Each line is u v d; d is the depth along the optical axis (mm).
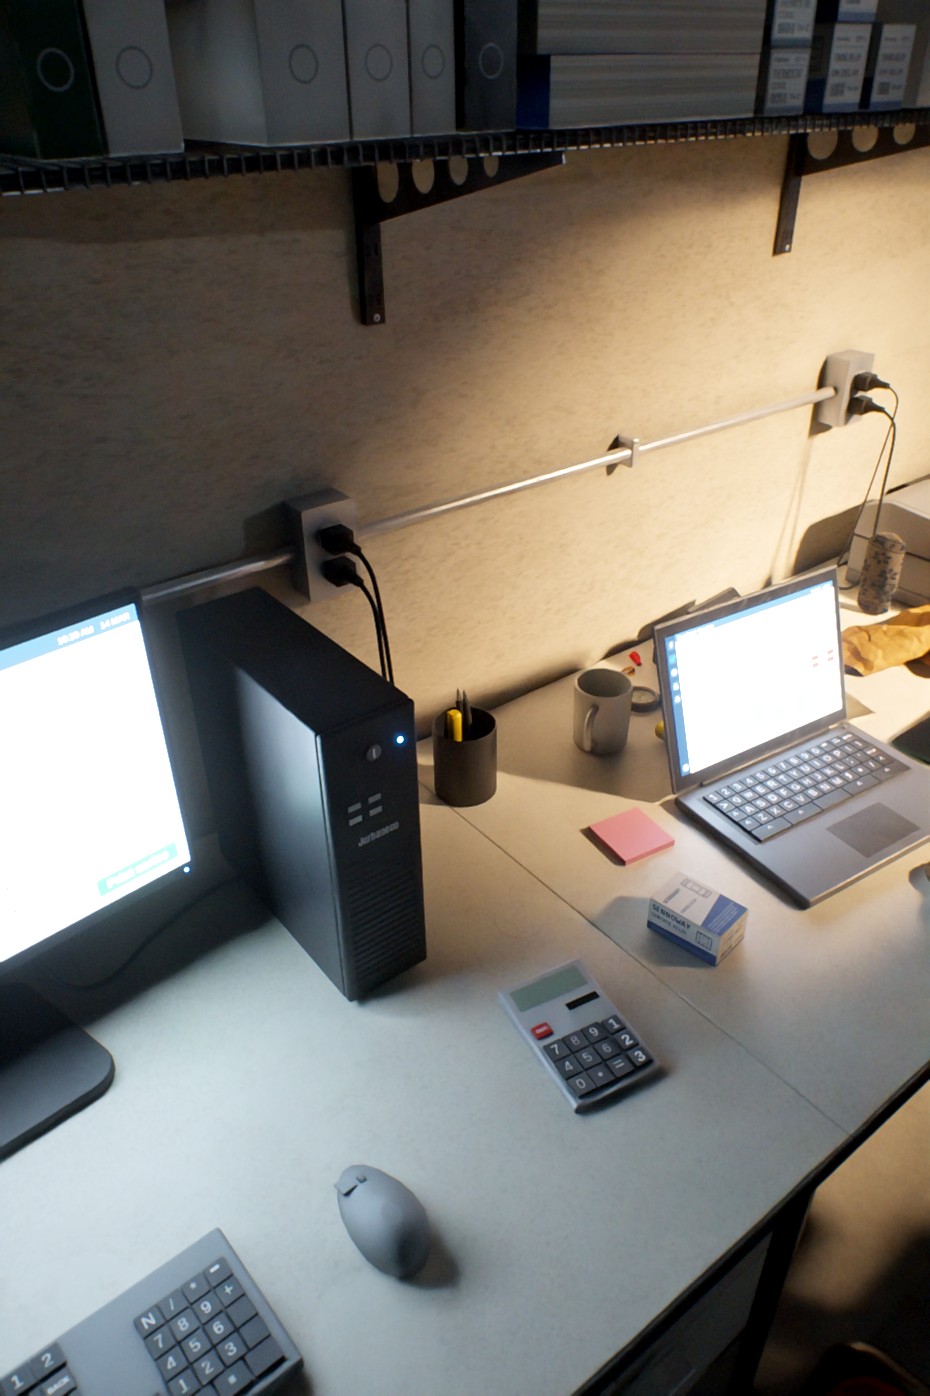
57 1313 784
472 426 1262
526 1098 943
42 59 569
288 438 1110
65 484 981
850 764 1346
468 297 1177
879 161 1531
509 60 749
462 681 1450
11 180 565
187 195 936
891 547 1665
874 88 992
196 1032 1013
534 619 1489
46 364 923
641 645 1664
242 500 1108
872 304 1677
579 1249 822
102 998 1051
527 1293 793
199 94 716
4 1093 938
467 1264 813
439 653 1397
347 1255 821
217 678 1013
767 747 1367
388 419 1181
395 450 1206
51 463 964
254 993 1054
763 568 1812
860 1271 1522
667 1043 994
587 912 1148
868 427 1830
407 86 712
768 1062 973
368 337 1118
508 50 745
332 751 866
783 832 1236
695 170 1310
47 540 993
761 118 900
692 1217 844
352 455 1171
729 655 1301
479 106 750
